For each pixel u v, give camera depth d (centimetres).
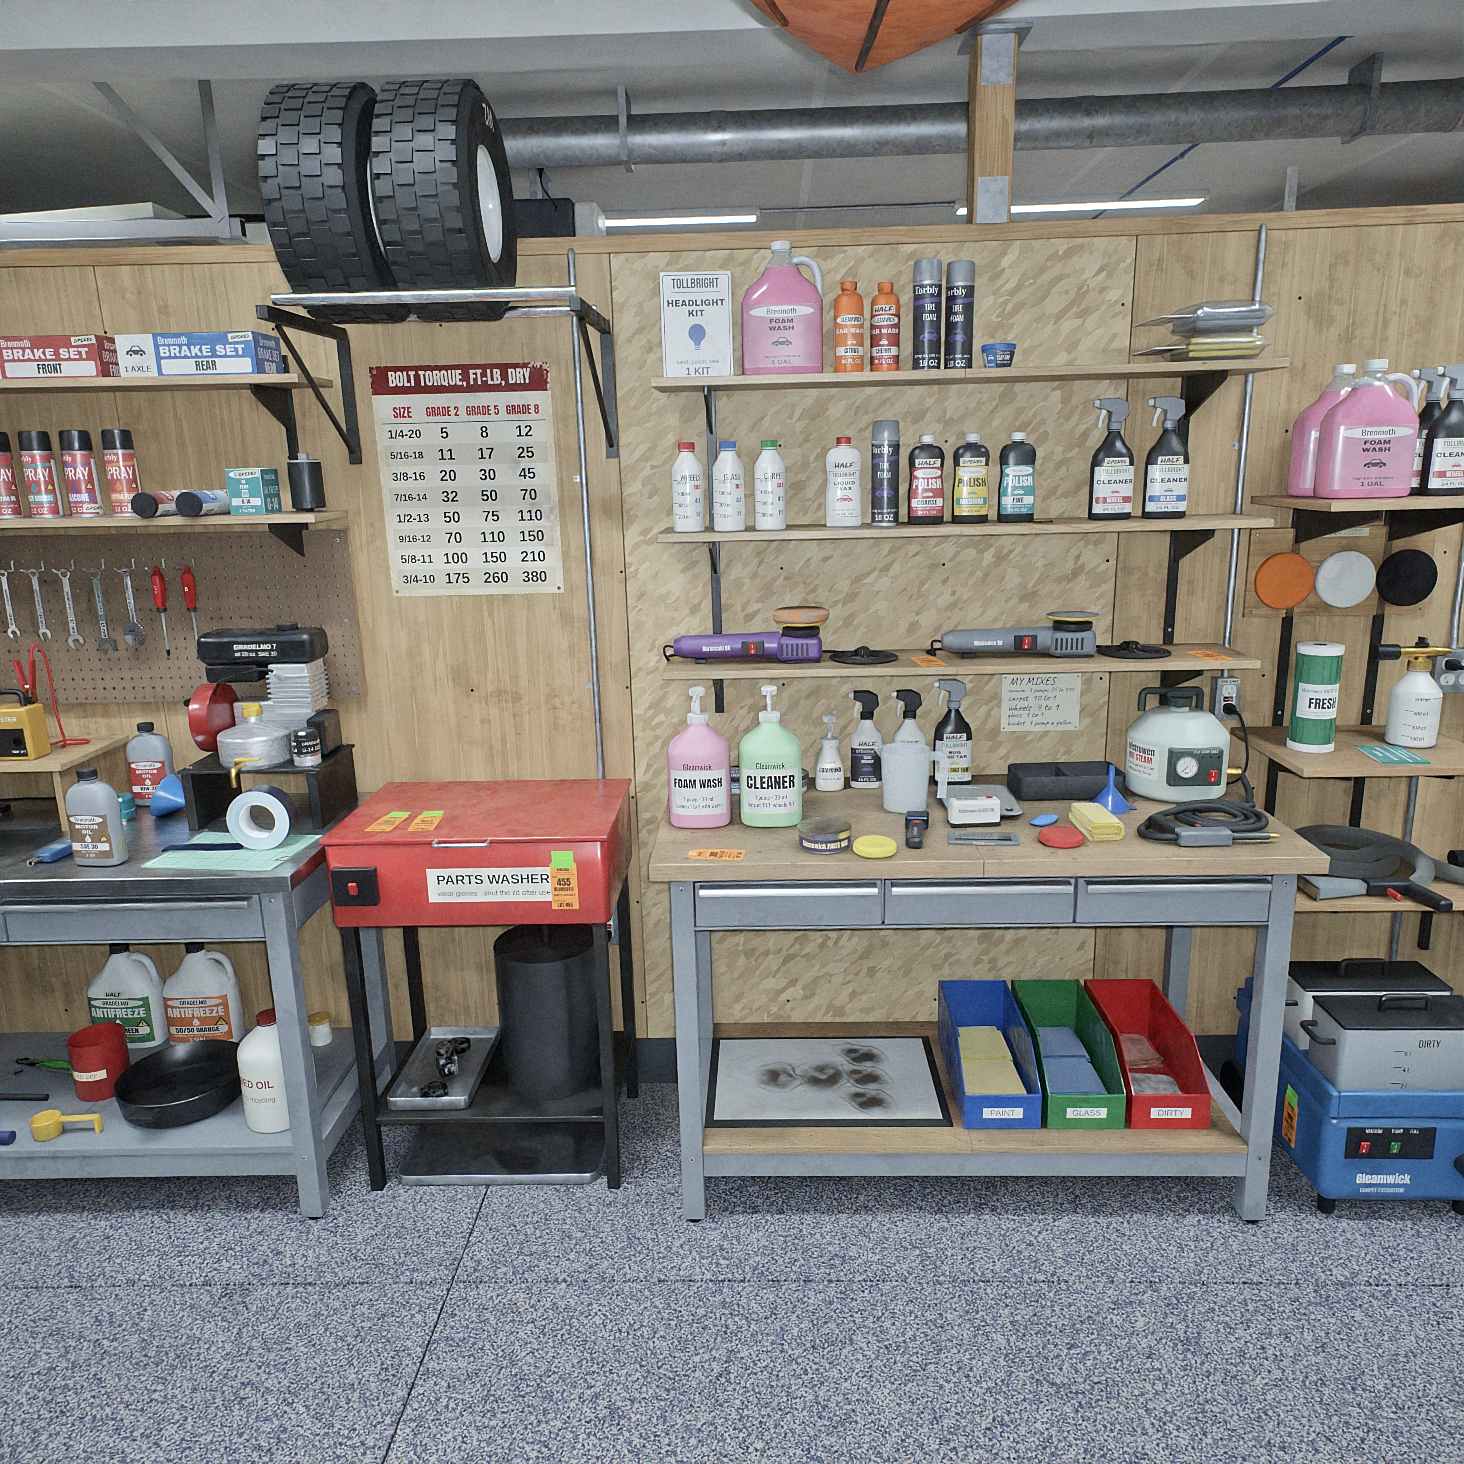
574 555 274.8
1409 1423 198.6
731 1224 251.8
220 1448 199.2
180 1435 202.2
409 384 265.9
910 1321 222.9
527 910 246.6
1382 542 267.5
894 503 253.8
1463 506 227.5
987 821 244.9
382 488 272.0
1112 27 247.4
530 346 263.2
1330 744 254.6
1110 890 227.3
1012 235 254.0
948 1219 251.8
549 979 260.9
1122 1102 249.0
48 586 277.2
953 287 244.9
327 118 210.5
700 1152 247.7
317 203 211.7
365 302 222.8
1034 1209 254.5
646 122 357.9
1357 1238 243.7
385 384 266.0
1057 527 244.3
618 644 279.9
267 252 259.3
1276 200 552.7
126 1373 216.2
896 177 481.6
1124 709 280.4
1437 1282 231.0
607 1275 237.3
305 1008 248.5
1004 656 263.1
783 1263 239.4
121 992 292.0
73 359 248.8
